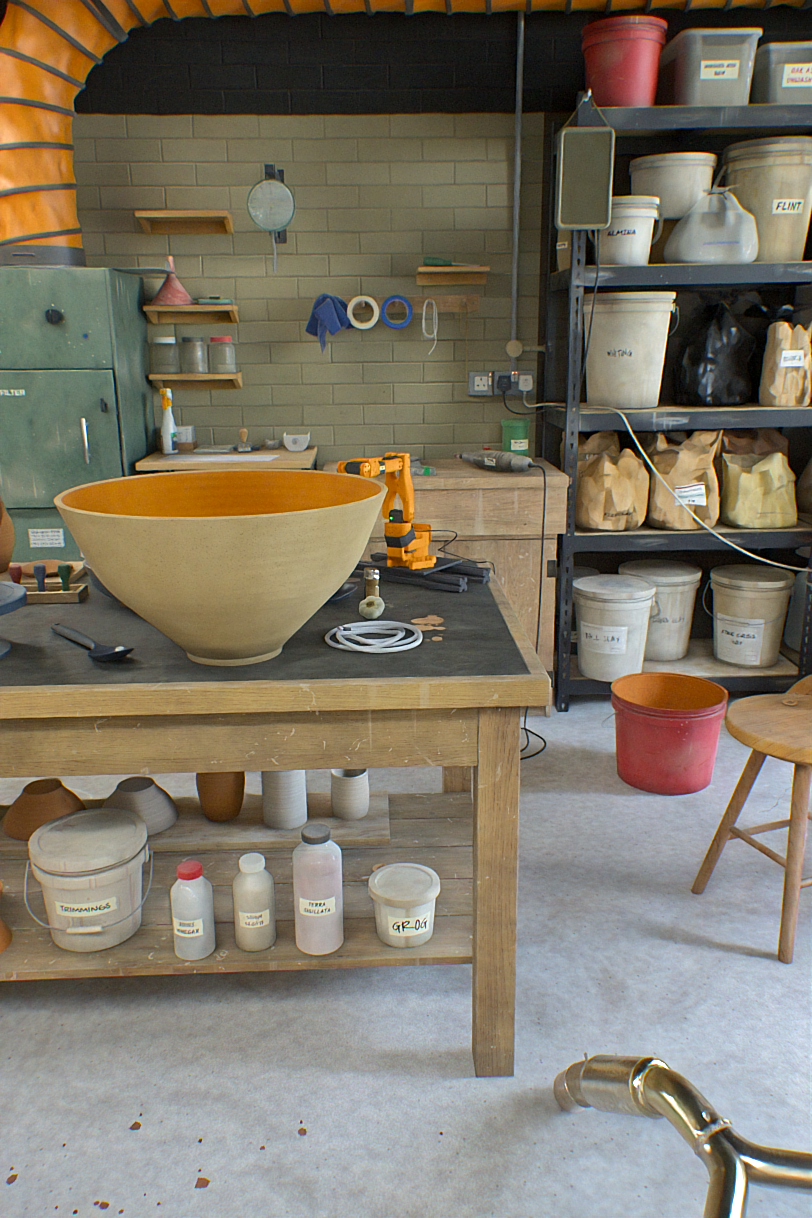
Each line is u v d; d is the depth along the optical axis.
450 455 3.792
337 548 1.543
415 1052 1.882
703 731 2.847
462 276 3.606
